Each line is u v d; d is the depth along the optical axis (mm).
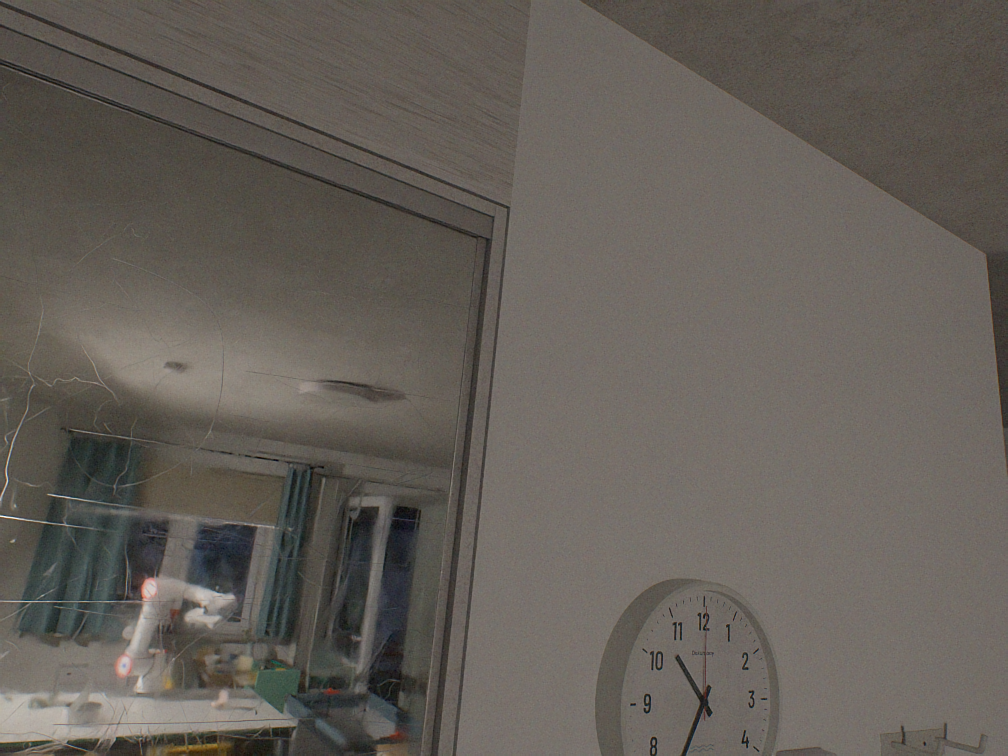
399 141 821
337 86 788
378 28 832
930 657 1250
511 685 779
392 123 820
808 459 1152
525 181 918
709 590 908
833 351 1248
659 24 1068
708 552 987
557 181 949
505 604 793
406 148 825
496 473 816
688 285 1062
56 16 641
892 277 1411
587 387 916
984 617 1380
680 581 915
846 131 1276
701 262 1088
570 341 913
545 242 919
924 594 1275
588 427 905
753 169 1208
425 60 862
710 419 1037
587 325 934
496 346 848
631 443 942
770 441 1106
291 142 753
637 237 1018
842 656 1113
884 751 1125
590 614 856
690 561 964
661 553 937
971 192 1430
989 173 1360
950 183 1405
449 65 882
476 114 892
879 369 1323
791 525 1099
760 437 1094
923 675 1229
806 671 1058
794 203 1261
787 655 1041
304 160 757
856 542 1187
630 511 920
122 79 668
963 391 1496
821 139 1306
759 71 1146
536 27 978
